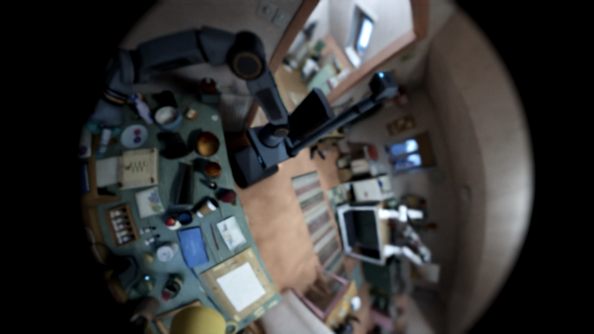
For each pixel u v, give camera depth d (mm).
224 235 518
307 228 1792
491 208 469
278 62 675
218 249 479
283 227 1541
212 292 389
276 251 1389
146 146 348
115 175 236
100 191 181
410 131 1673
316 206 2021
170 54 120
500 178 389
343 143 2818
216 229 506
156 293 236
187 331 103
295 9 362
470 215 821
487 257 451
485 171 508
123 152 256
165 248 299
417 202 1689
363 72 994
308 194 1963
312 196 2011
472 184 741
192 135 509
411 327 1642
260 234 1321
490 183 474
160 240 326
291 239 1572
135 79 114
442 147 1336
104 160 203
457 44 368
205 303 352
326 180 2361
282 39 513
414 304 1662
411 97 1498
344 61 2158
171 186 410
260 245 1284
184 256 374
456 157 1046
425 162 1628
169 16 177
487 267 428
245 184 1150
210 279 407
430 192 1593
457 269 1098
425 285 1662
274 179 1622
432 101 1245
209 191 526
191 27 269
